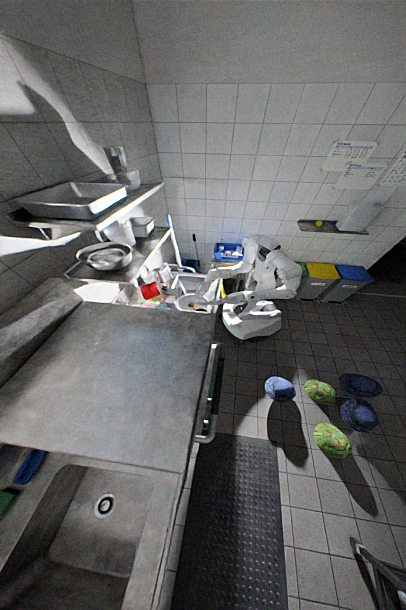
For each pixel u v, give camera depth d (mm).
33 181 665
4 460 716
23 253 673
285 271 1029
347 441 1353
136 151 1247
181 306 1409
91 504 857
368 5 905
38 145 661
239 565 1057
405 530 1154
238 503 1228
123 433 507
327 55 1040
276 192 1693
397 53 1008
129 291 1443
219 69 1129
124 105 1057
